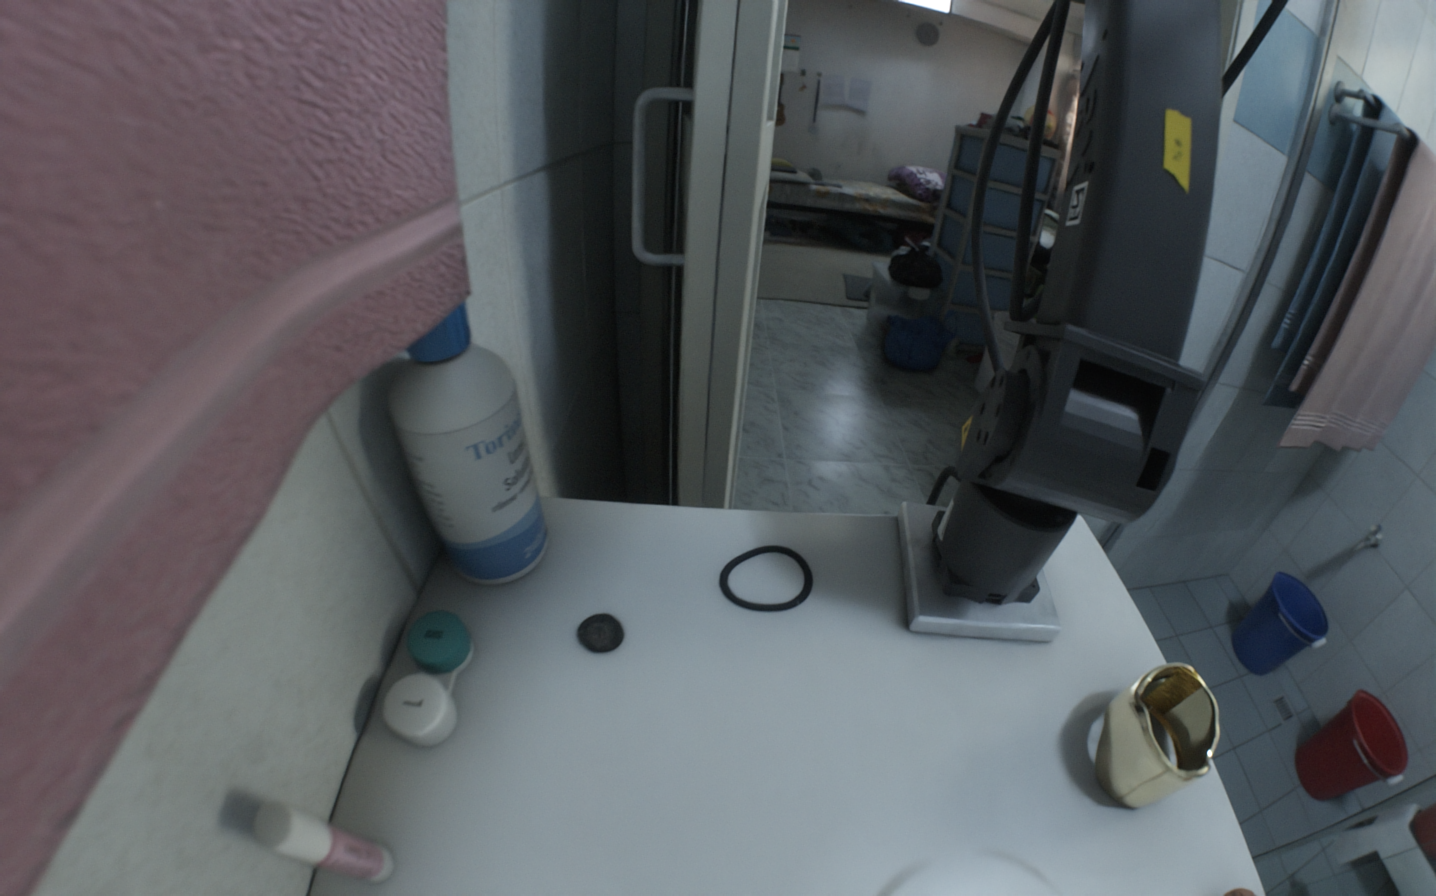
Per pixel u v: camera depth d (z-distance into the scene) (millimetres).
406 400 169
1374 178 400
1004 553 209
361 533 178
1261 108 455
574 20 351
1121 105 124
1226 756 761
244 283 63
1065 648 221
